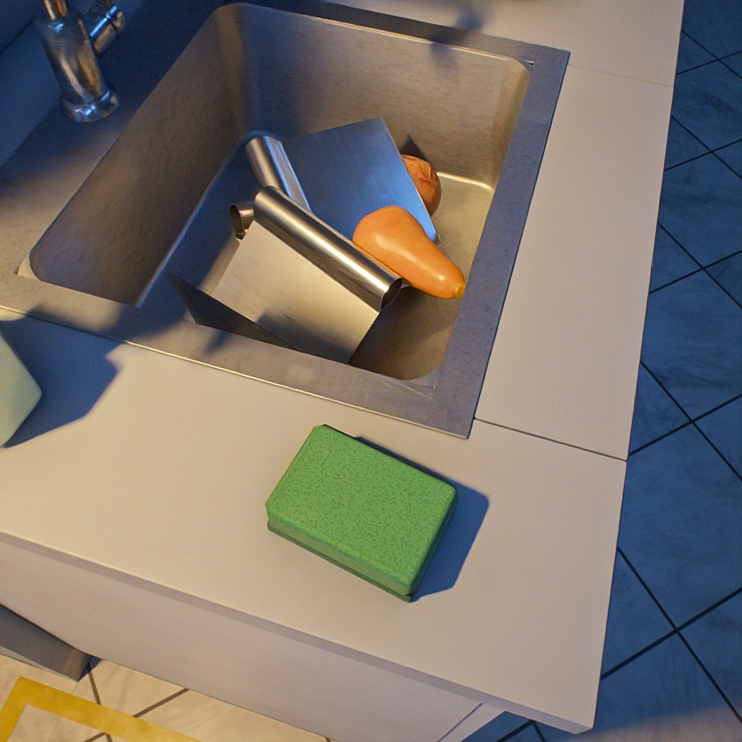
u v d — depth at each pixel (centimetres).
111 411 45.2
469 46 66.8
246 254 64.5
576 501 42.7
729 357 158.3
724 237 178.1
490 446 44.5
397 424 45.2
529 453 44.3
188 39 66.3
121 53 64.9
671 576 131.4
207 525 41.3
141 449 43.8
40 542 40.6
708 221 180.9
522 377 47.4
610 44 68.0
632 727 117.6
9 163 56.8
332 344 61.8
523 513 42.2
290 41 71.8
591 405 46.3
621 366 48.0
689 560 133.1
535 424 45.5
